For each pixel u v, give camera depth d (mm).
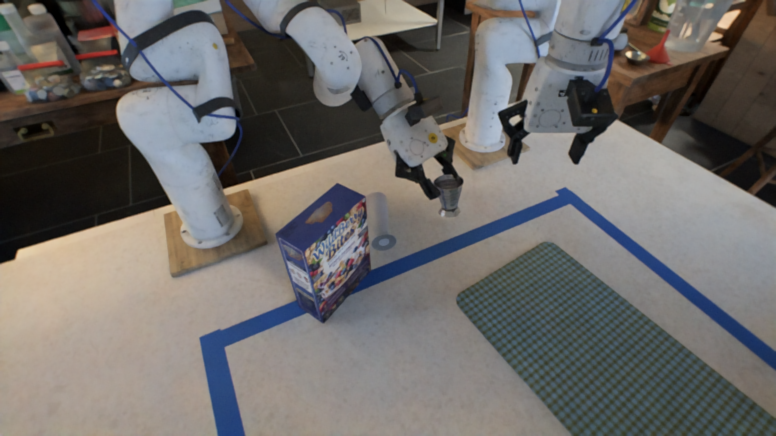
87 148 2324
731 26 2269
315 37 598
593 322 666
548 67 495
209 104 602
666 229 827
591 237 812
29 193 2029
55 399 583
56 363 624
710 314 678
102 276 748
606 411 562
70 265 768
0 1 1236
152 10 607
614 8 422
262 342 647
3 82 1214
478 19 1769
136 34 595
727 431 542
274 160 2223
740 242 799
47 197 2005
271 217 862
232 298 710
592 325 662
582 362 615
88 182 2091
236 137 2399
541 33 824
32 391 592
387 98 678
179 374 609
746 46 2159
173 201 718
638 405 568
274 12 631
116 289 726
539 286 720
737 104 2284
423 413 565
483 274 745
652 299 702
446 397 581
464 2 3967
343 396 583
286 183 947
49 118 1190
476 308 687
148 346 643
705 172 966
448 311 687
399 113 687
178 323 674
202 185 707
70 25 1300
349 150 2289
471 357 626
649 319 669
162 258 779
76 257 783
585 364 613
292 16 603
